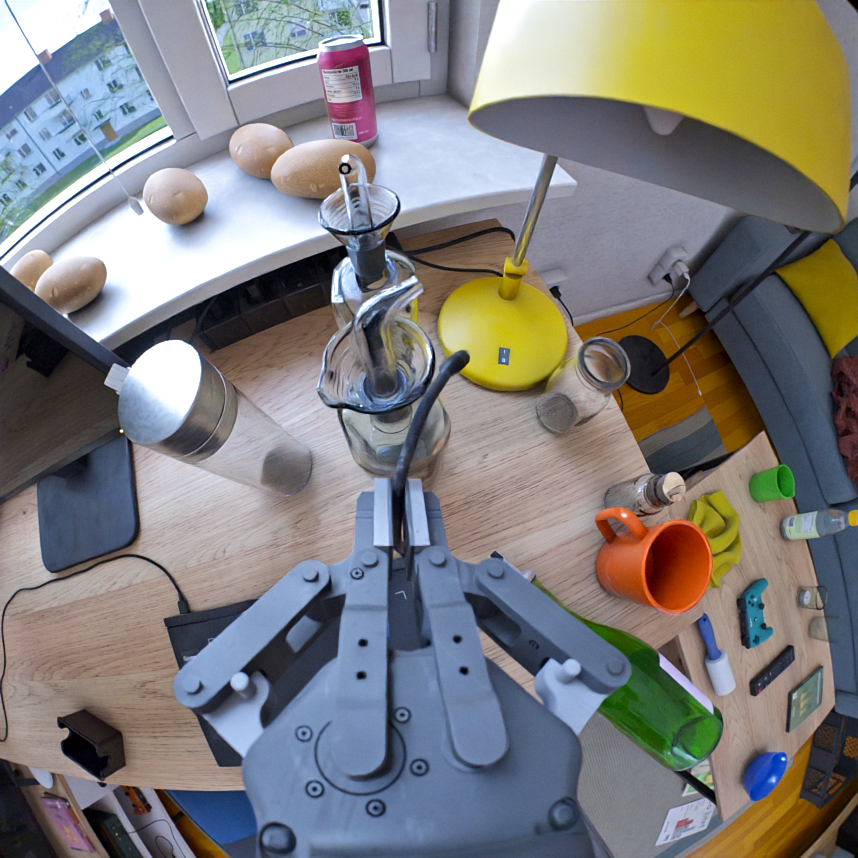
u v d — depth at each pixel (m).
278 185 0.301
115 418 0.237
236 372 0.404
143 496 0.357
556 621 0.092
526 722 0.068
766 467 0.658
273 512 0.353
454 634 0.083
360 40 0.230
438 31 0.317
